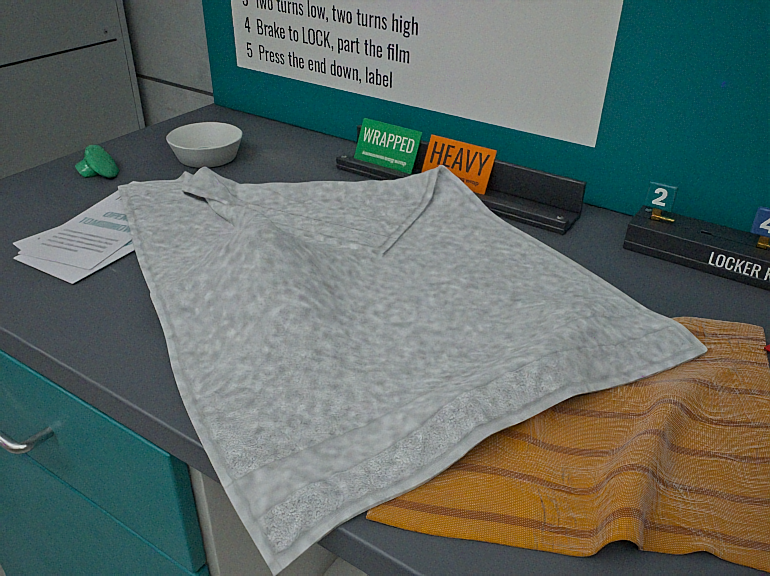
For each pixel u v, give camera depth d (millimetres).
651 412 570
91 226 836
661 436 536
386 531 480
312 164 1017
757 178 786
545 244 826
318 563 886
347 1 982
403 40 960
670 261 794
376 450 536
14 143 1188
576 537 477
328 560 910
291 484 508
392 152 985
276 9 1059
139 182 943
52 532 891
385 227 839
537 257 791
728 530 483
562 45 840
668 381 606
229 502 666
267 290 661
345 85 1051
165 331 659
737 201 809
